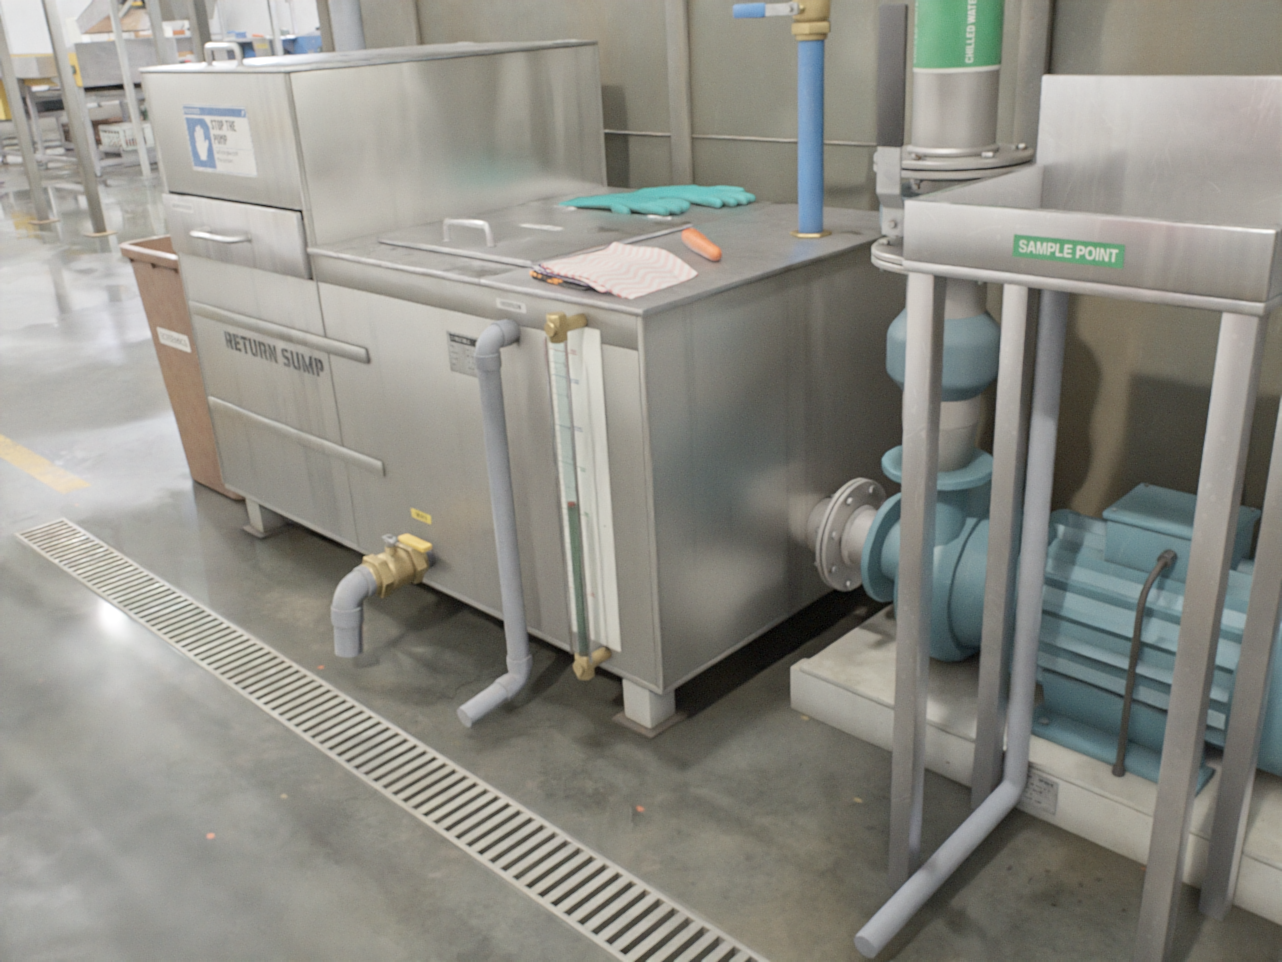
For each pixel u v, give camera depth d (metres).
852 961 1.447
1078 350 2.128
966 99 1.502
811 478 1.997
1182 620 1.157
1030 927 1.483
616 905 1.558
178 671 2.182
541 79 2.446
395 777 1.844
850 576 2.018
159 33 7.656
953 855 1.537
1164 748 1.215
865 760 1.821
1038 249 1.138
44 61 9.177
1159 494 1.648
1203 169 1.282
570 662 2.137
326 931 1.542
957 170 1.501
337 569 2.547
